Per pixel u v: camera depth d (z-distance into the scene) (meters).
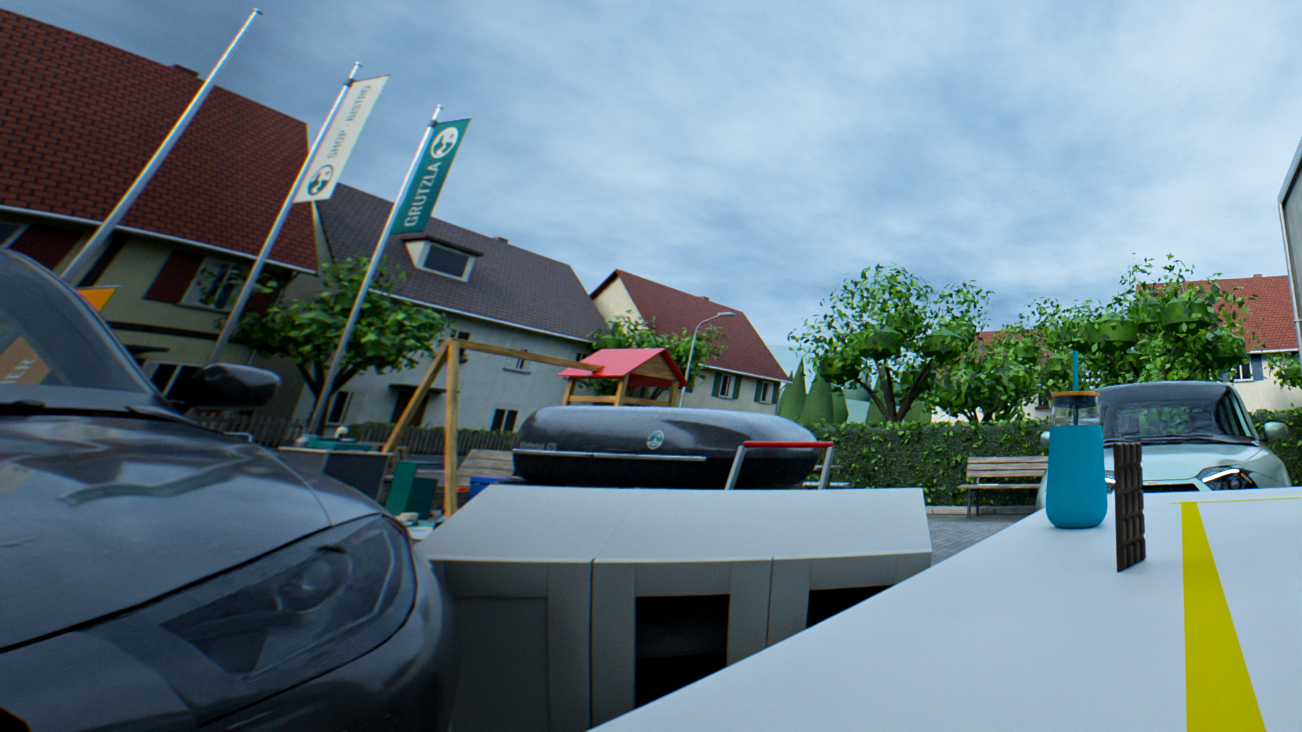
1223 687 0.262
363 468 3.830
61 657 0.444
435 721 0.709
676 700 0.239
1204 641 0.329
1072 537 0.755
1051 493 0.853
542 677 1.113
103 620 0.479
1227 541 0.679
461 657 0.826
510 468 7.826
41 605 0.459
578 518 1.283
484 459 7.961
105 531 0.536
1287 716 0.228
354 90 6.876
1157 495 1.363
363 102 6.749
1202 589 0.454
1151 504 1.157
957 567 0.567
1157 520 0.903
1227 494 1.311
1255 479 3.248
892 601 0.434
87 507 0.558
